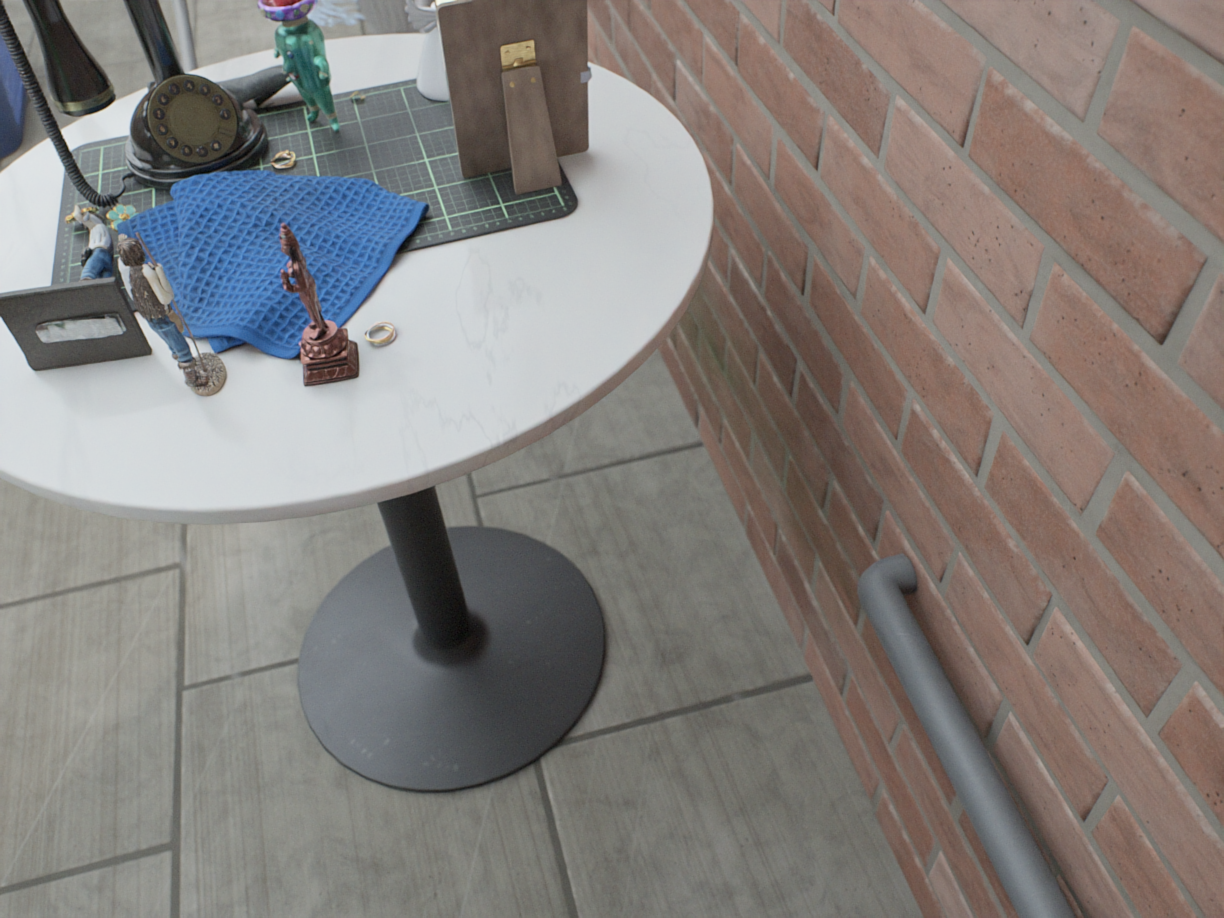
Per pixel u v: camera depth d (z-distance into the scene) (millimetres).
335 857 1257
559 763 1320
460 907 1207
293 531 1616
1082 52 578
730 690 1376
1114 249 586
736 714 1352
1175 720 631
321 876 1242
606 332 781
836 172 930
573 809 1278
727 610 1463
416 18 993
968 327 768
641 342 771
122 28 2930
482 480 1662
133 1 873
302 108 1043
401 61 1107
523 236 873
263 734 1376
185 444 728
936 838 1073
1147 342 582
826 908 1179
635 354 764
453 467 703
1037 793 828
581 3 823
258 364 782
